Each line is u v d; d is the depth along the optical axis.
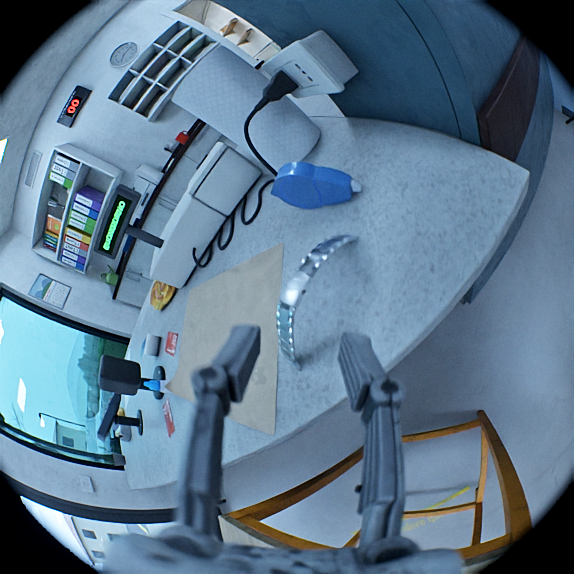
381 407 0.051
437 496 0.390
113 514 0.422
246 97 0.220
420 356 0.706
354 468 0.679
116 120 1.094
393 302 0.158
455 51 0.051
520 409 0.337
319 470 0.771
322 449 0.814
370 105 0.210
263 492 0.890
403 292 0.155
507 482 0.076
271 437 0.188
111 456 0.647
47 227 1.119
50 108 0.509
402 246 0.166
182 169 1.404
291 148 0.301
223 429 0.052
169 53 0.790
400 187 0.182
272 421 0.195
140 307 2.036
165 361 0.454
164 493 0.800
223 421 0.055
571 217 0.274
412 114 0.169
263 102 0.209
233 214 0.418
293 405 0.187
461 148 0.140
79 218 1.242
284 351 0.192
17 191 0.717
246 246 0.341
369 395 0.059
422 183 0.166
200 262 0.466
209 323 0.344
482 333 0.559
